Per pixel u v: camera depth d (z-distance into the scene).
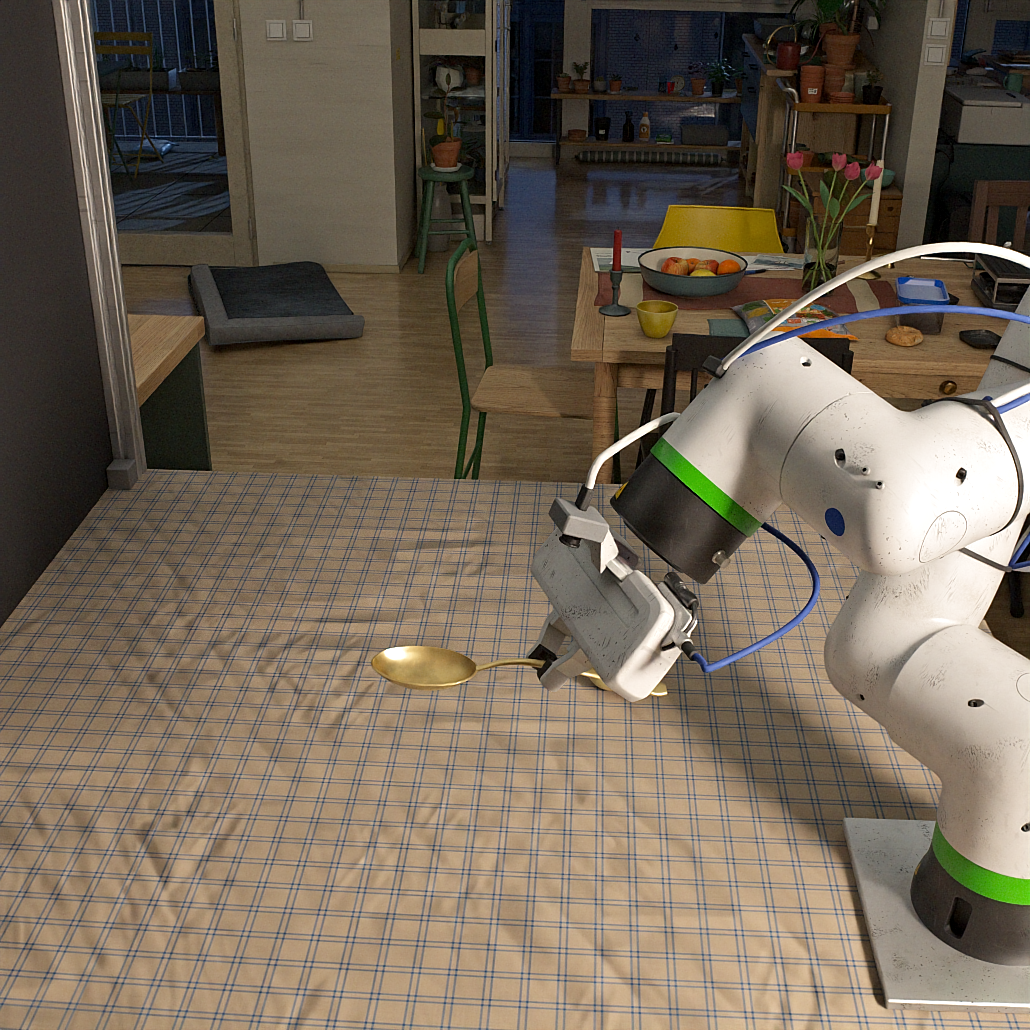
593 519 0.982
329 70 5.768
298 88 5.814
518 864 1.302
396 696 1.562
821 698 1.564
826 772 1.437
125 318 2.003
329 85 5.798
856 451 0.887
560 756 1.460
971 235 3.976
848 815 1.371
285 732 1.495
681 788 1.411
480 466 4.226
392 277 6.109
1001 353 1.226
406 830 1.346
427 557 1.871
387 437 4.430
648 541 0.975
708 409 0.976
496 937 1.213
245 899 1.254
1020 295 3.336
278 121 5.888
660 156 8.437
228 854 1.310
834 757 1.461
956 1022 1.123
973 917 1.168
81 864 1.294
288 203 6.057
